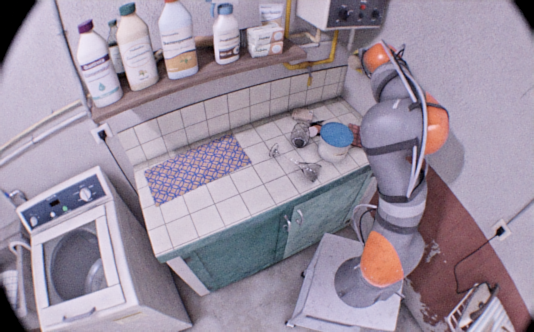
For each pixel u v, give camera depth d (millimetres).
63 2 476
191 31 610
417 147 516
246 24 933
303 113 1384
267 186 1123
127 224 1105
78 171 990
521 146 624
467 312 772
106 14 613
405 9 865
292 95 1351
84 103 757
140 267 1017
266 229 1237
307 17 924
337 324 1343
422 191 596
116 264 844
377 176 617
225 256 1249
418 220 628
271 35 741
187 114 1115
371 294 899
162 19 549
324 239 1182
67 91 717
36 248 796
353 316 964
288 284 1712
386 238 663
